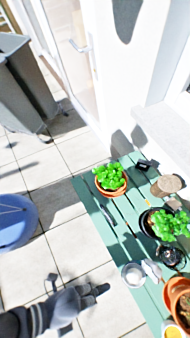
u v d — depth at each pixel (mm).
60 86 2131
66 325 342
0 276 1212
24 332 303
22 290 1161
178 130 515
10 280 1195
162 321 511
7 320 297
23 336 298
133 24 398
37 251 1267
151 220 557
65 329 336
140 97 550
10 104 1192
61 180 1522
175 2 297
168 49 386
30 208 1313
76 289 374
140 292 548
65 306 334
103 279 1149
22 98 1261
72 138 1731
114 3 417
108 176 549
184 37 375
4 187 1540
